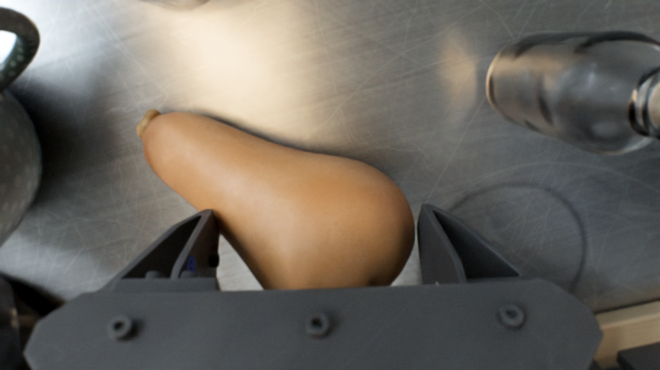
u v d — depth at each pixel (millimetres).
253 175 150
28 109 181
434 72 185
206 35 176
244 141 161
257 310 82
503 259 130
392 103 188
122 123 185
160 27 174
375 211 142
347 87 185
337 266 137
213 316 81
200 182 155
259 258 147
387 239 142
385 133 192
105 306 82
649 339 222
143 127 168
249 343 77
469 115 192
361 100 187
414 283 217
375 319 81
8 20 122
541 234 212
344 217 139
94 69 177
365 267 140
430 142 195
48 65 175
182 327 80
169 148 158
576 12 179
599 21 181
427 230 147
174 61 178
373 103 188
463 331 79
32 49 147
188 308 82
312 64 181
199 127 161
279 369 74
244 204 148
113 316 81
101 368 73
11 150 146
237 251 158
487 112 192
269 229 143
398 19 177
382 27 178
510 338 78
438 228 136
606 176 204
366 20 177
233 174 151
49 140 185
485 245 134
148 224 200
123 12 171
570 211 209
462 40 181
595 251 217
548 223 210
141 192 195
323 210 139
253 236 147
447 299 84
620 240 216
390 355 76
